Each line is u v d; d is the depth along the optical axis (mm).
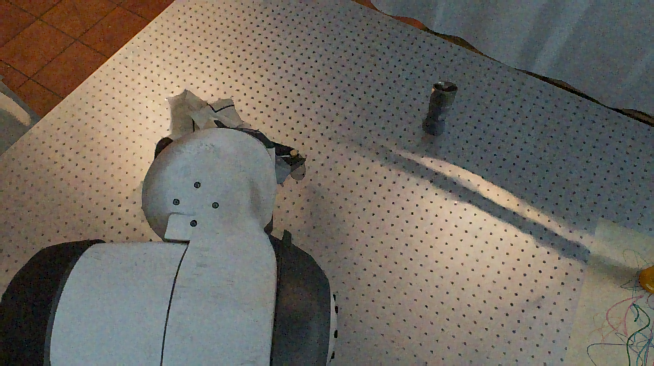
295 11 1315
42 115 2231
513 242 971
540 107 1136
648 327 883
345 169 1064
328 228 994
